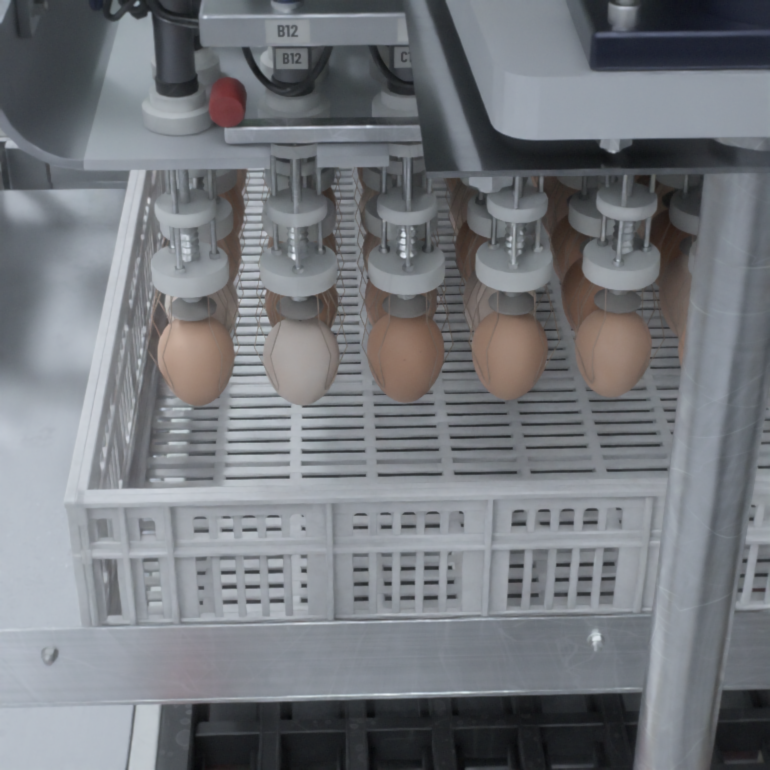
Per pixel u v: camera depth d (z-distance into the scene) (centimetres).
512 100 46.7
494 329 92.1
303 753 115.8
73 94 89.1
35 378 155.3
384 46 90.9
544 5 50.6
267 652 97.4
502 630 97.2
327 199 97.6
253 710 118.8
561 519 110.6
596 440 118.0
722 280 52.7
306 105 85.4
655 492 92.9
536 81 46.1
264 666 98.0
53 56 91.3
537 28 49.1
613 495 92.9
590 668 99.1
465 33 52.2
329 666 98.2
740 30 45.9
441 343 94.4
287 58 84.1
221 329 93.9
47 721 118.2
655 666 62.5
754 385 54.8
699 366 54.8
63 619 127.3
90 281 170.5
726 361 54.1
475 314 99.5
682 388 56.1
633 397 122.8
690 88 46.4
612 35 45.7
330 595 96.2
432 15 58.0
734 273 52.4
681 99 46.6
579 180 101.0
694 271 53.8
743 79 46.3
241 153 83.7
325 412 120.9
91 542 94.2
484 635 97.3
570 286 99.4
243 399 122.3
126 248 116.0
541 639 97.7
